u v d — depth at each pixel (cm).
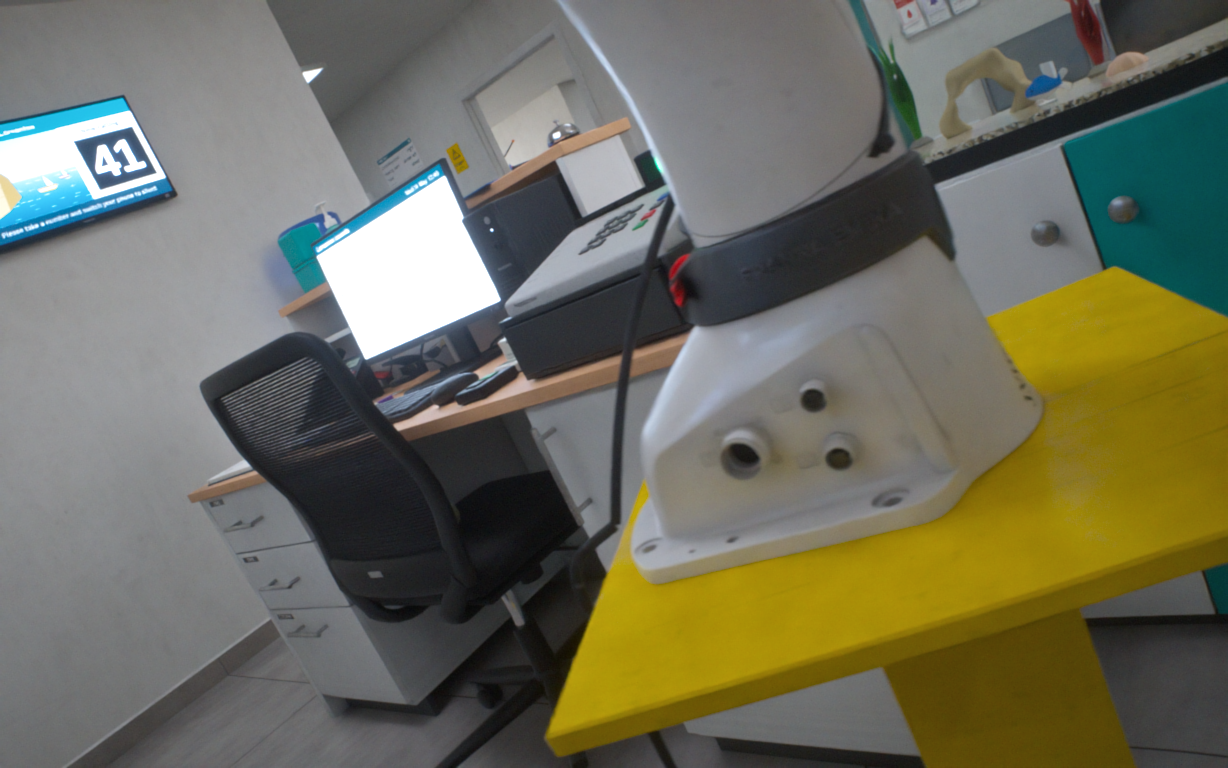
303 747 232.6
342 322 266.7
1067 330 49.9
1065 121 106.4
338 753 219.7
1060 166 106.6
